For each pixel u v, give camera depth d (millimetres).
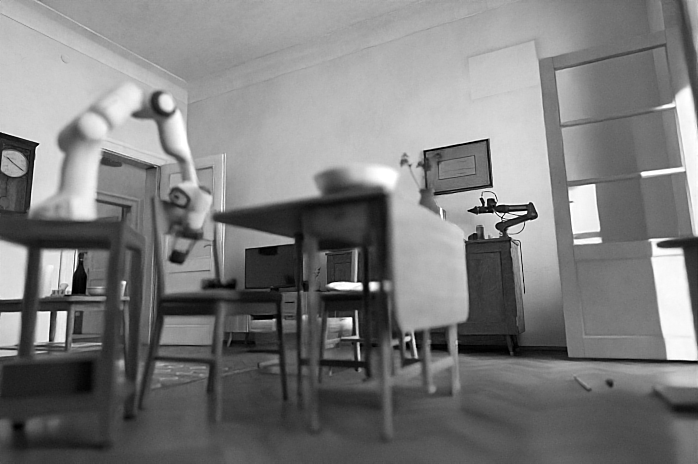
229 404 1834
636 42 2959
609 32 3571
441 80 4193
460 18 4183
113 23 4412
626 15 3530
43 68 4241
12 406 1235
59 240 1646
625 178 2883
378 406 1734
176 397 2004
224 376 2581
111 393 1299
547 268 3550
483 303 3320
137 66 5122
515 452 1171
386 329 1331
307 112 4881
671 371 2378
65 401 1280
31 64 4148
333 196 1433
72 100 4461
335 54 4800
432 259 1638
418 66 4325
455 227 1995
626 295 2796
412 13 4334
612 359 2898
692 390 1741
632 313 2770
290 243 4751
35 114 4136
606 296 2843
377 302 1347
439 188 4040
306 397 1936
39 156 4131
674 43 2862
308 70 4953
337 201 1456
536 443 1240
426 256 1578
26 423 1602
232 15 4335
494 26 4023
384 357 1317
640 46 2945
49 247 1634
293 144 4912
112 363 1313
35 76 4169
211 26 4496
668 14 2958
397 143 4319
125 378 1610
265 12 4302
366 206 1397
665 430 1332
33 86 4145
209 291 1667
